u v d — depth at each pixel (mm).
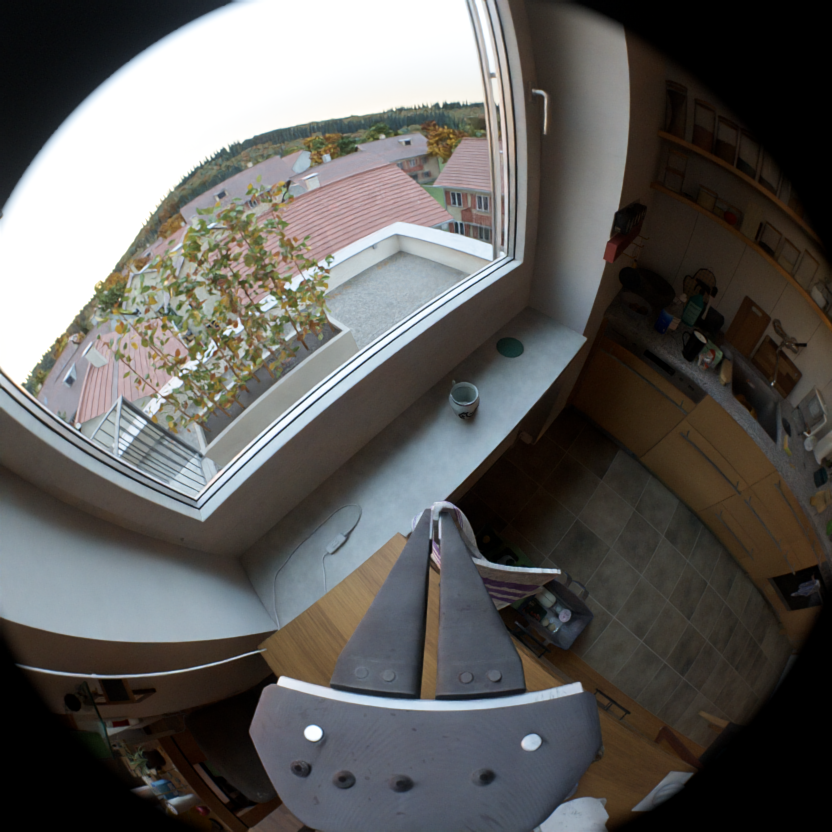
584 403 1519
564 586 1033
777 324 416
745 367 697
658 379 964
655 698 636
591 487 1469
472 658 71
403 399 800
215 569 556
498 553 1154
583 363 1308
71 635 97
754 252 375
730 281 606
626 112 201
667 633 861
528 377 822
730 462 738
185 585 416
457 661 71
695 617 823
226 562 624
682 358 792
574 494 1476
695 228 615
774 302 397
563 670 976
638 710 639
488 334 911
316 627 477
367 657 75
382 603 101
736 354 725
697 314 782
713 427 779
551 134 401
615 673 859
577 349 843
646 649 865
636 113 206
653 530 1224
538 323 931
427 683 389
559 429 1700
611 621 1044
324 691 64
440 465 736
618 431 1398
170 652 281
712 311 769
